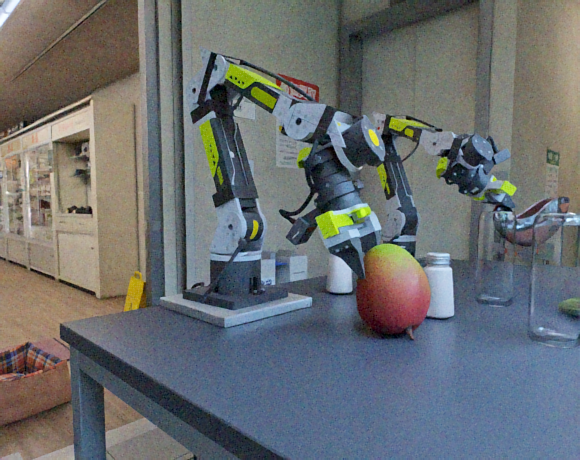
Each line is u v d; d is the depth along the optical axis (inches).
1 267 270.57
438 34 92.94
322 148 24.54
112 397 87.19
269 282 73.90
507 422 14.27
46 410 81.53
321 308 30.27
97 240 177.71
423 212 97.86
